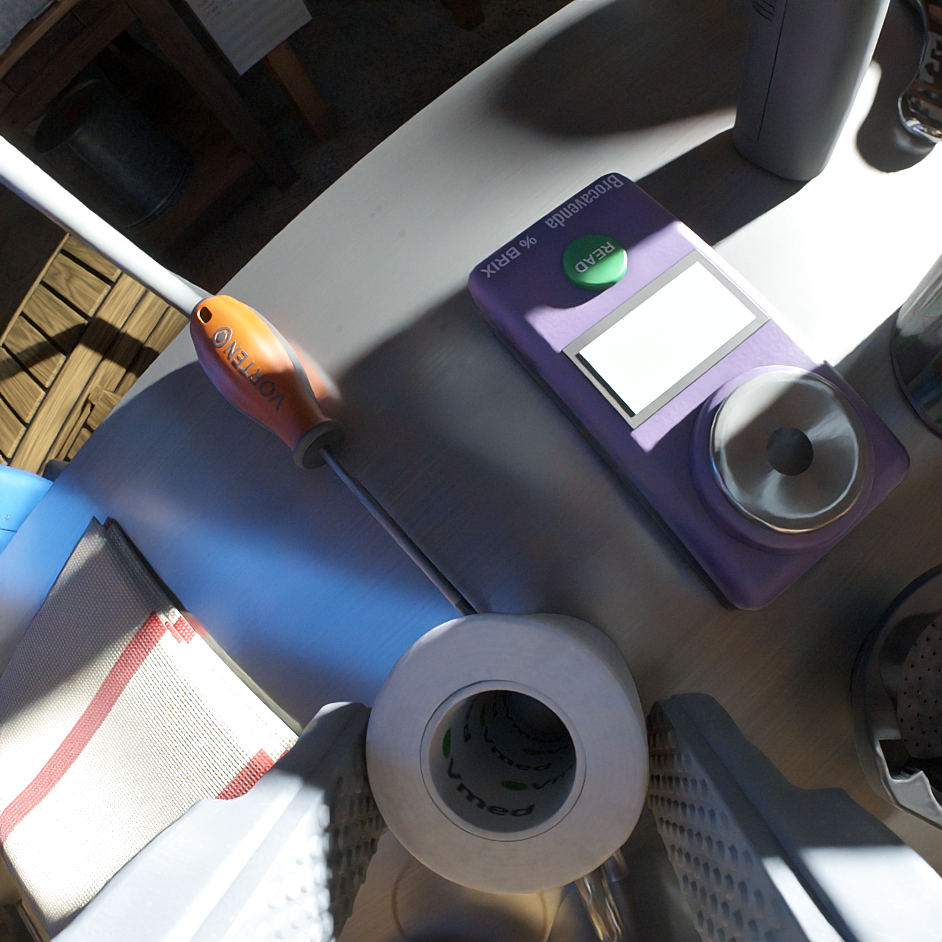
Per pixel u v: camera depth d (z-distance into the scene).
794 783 0.131
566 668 0.082
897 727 0.102
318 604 0.173
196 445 0.197
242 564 0.182
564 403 0.158
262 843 0.056
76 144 1.025
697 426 0.126
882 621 0.111
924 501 0.138
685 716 0.087
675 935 0.089
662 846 0.136
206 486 0.192
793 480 0.116
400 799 0.083
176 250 1.319
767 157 0.162
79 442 0.873
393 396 0.182
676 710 0.090
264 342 0.172
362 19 1.527
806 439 0.117
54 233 1.663
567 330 0.143
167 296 0.784
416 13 1.476
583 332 0.141
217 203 1.303
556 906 0.138
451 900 0.145
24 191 0.507
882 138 0.161
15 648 0.201
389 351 0.186
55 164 1.060
